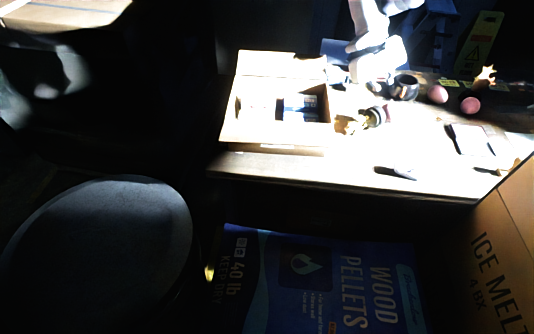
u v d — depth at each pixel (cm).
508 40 344.7
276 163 85.2
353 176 83.0
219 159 85.4
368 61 88.0
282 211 152.8
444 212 155.9
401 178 83.2
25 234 75.4
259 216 150.3
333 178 82.3
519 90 114.9
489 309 69.9
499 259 68.4
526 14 349.4
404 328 76.2
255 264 85.5
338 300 78.7
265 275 82.9
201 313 111.1
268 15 223.9
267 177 82.5
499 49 329.0
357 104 105.2
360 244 92.0
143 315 66.5
